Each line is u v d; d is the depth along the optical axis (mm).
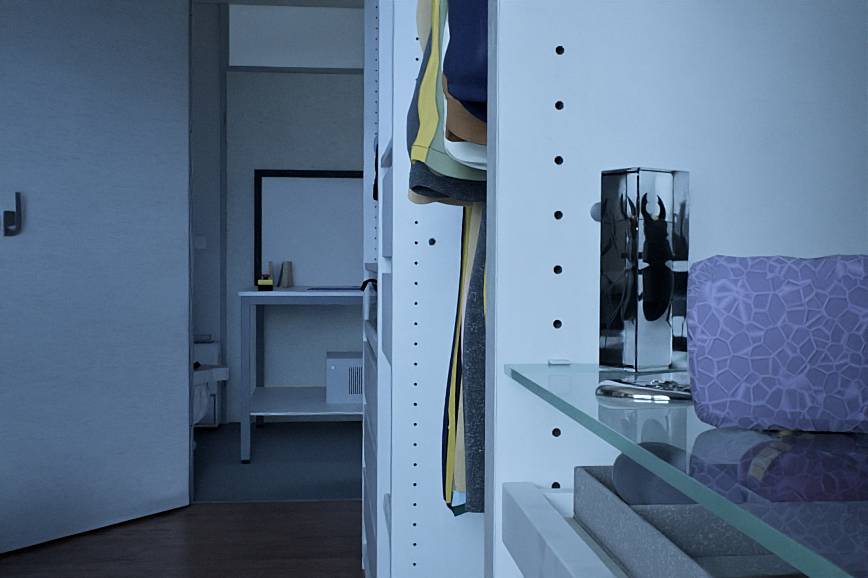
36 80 3265
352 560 3183
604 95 588
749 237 599
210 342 5545
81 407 3434
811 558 209
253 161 5760
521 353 587
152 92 3658
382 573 2096
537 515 508
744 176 598
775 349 355
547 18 583
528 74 583
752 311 356
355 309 5842
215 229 5777
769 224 600
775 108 598
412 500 1593
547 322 588
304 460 4759
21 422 3246
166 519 3670
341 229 5729
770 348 355
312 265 5717
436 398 1592
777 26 597
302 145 5785
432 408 1592
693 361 360
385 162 1958
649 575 427
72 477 3409
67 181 3370
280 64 5801
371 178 3067
